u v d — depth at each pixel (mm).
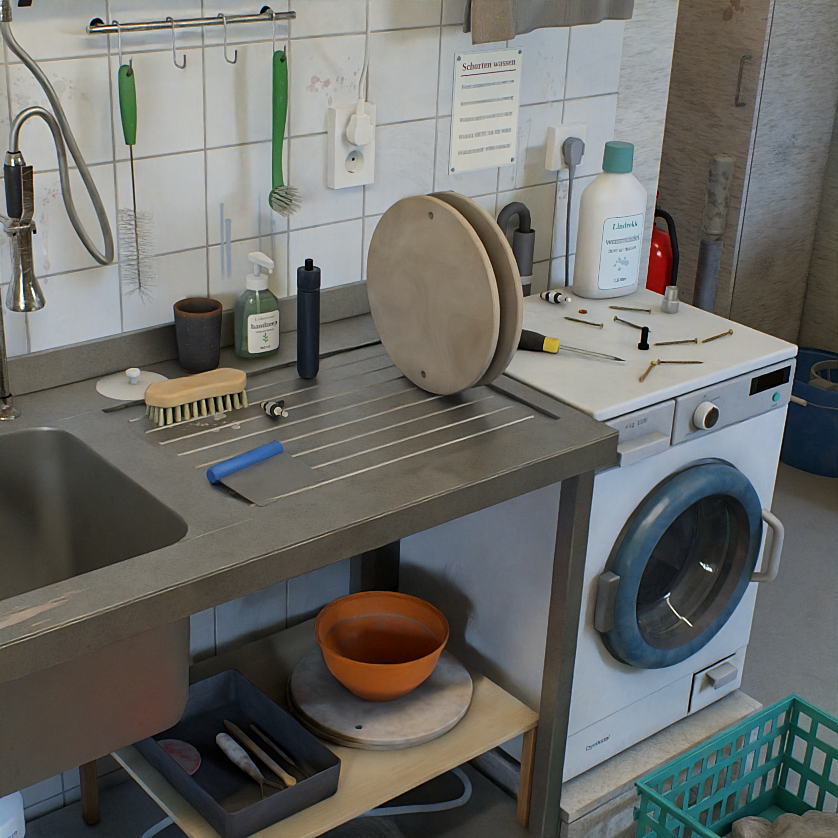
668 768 2361
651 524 2227
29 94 1911
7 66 1879
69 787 2388
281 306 2307
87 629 1539
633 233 2529
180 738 2181
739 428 2357
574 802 2376
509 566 2334
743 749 2506
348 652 2331
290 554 1697
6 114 1900
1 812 1847
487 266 1965
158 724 1775
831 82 3951
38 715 1643
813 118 3956
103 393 2069
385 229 2124
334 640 2317
